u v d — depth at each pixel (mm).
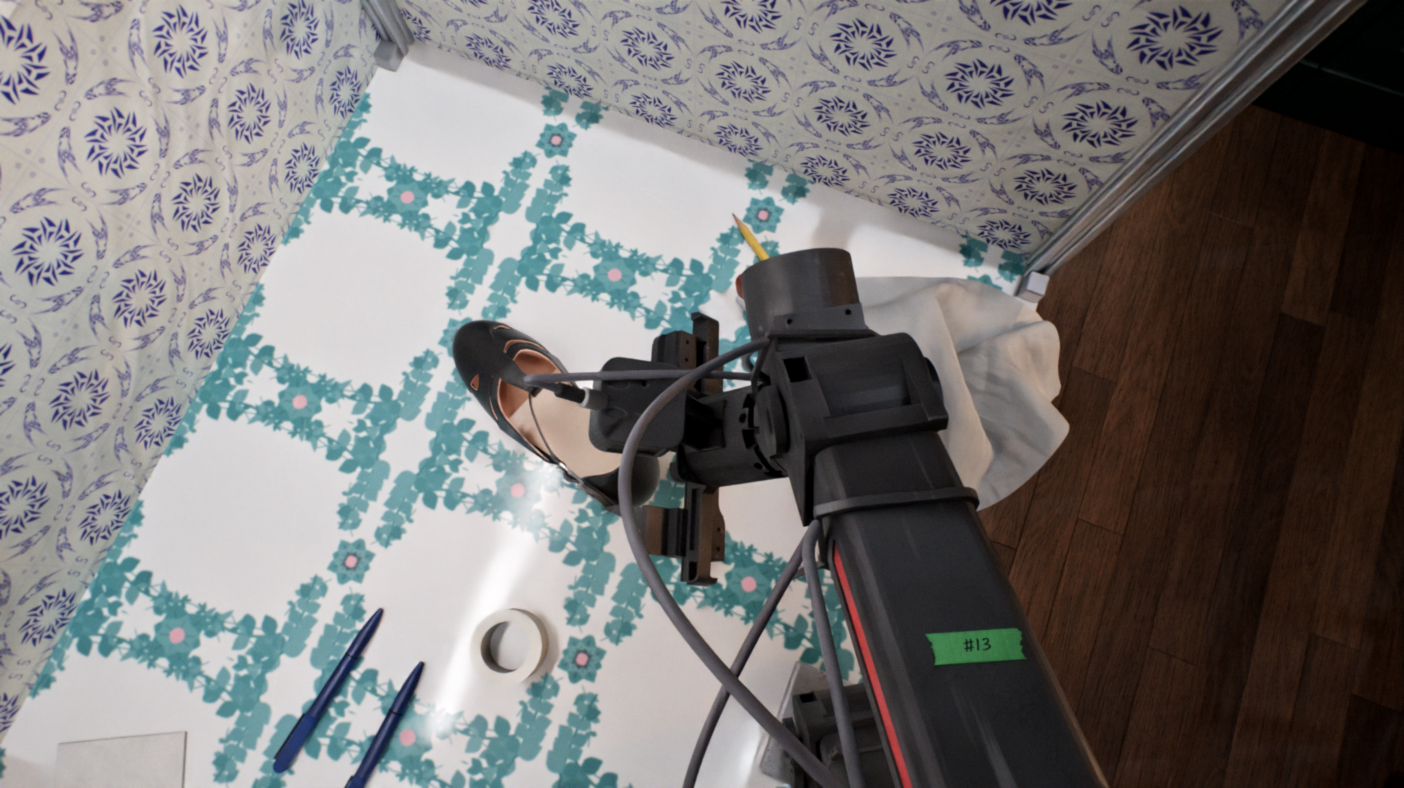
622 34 614
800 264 398
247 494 644
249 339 675
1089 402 1405
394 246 695
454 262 692
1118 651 1306
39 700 608
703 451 447
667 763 597
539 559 632
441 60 739
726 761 597
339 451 653
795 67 573
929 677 238
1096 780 215
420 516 640
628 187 708
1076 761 218
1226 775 1262
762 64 584
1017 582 1332
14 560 551
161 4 503
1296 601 1325
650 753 598
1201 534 1351
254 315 680
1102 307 1447
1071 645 1309
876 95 568
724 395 455
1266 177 1508
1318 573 1335
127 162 522
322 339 675
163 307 596
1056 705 229
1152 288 1456
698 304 682
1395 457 1382
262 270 687
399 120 724
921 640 246
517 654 615
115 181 518
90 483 591
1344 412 1400
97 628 620
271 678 611
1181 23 420
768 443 366
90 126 488
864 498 282
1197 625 1316
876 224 699
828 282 399
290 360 671
